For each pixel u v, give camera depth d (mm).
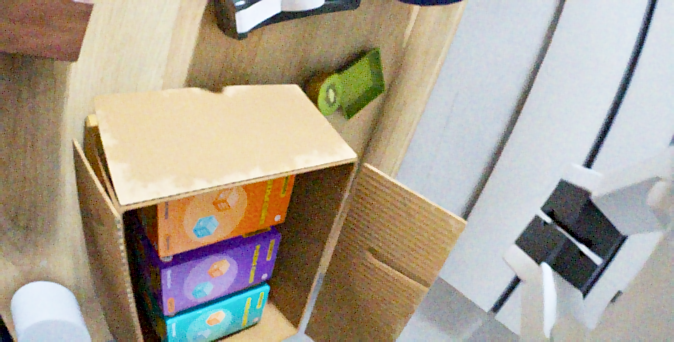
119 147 235
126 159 231
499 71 518
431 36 560
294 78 464
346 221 411
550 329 59
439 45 554
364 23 501
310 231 444
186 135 281
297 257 470
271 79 438
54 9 166
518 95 504
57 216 295
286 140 341
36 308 258
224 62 377
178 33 319
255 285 448
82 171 241
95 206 233
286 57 437
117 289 254
